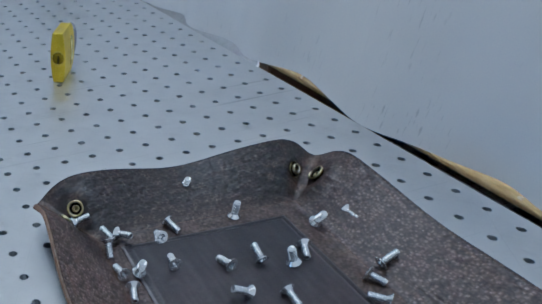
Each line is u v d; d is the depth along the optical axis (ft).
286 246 1.134
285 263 1.095
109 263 1.128
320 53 1.720
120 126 1.611
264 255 1.077
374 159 1.409
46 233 1.238
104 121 1.640
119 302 1.023
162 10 3.440
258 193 1.262
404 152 1.427
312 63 1.767
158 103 1.716
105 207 1.209
